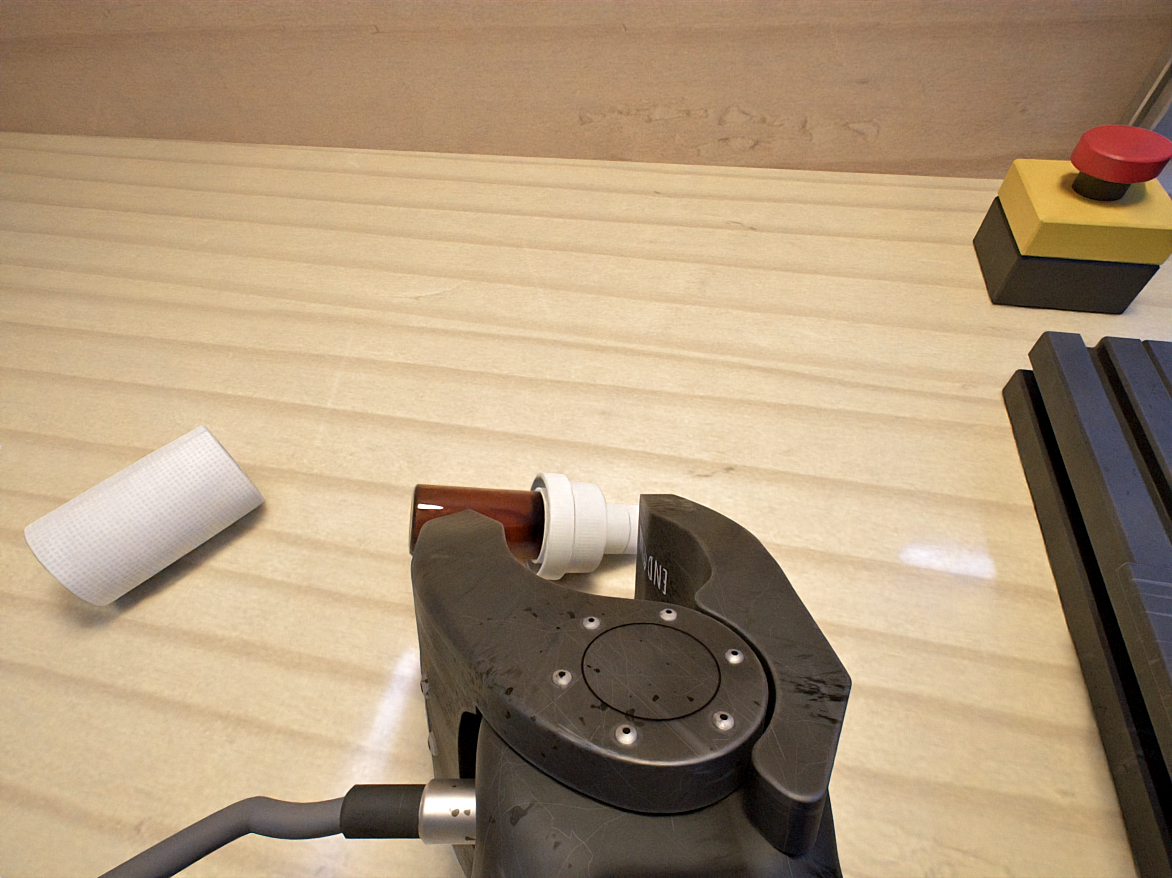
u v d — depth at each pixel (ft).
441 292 1.264
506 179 1.558
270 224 1.487
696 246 1.314
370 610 0.816
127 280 1.367
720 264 1.267
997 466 0.902
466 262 1.329
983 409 0.973
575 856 0.286
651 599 0.611
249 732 0.725
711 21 1.297
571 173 1.557
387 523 0.904
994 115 1.314
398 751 0.701
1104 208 1.002
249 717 0.736
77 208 1.602
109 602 0.811
